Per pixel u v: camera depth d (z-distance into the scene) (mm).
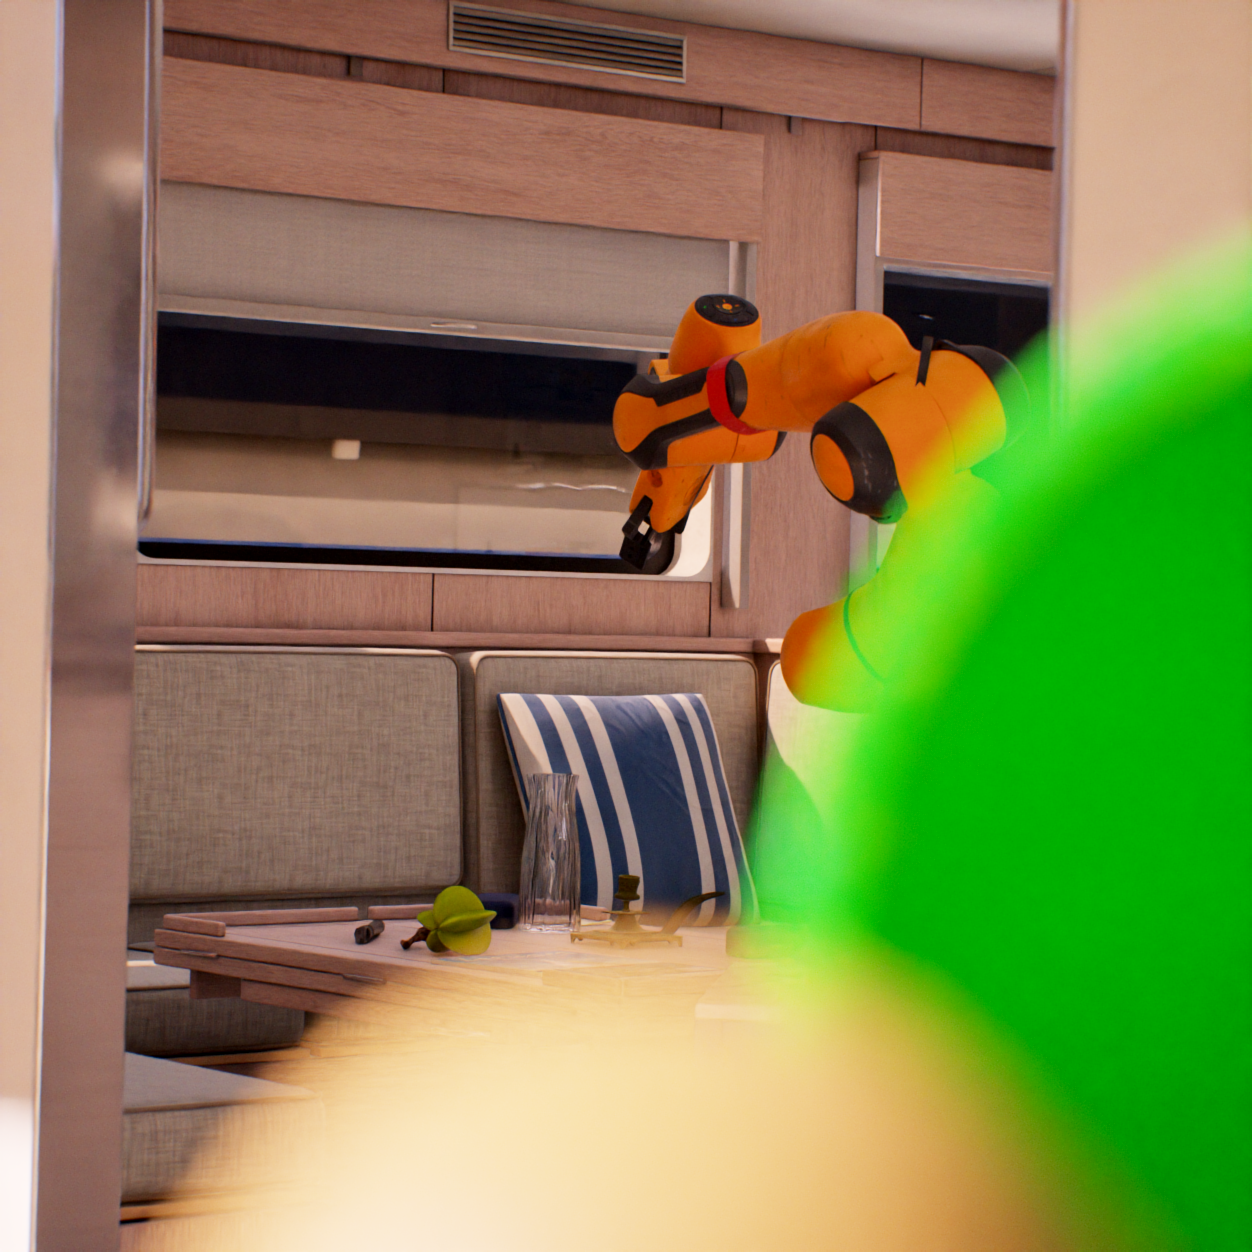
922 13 5963
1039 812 238
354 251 5810
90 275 2504
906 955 234
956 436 3473
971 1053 236
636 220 6090
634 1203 108
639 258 6159
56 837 2493
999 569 229
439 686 5769
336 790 5641
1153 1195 241
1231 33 1666
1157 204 1699
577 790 5740
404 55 5748
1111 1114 241
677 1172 109
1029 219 6637
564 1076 115
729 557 6274
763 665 6276
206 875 5490
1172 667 238
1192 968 247
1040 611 232
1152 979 245
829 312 6435
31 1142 2492
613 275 6126
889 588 231
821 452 3472
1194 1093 246
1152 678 238
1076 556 230
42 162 2513
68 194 2493
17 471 2534
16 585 2532
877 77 6348
